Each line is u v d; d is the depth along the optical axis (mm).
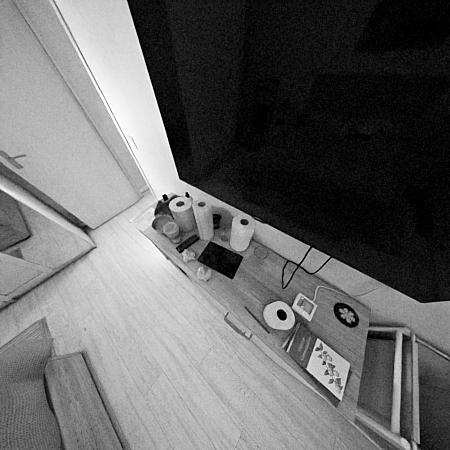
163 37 310
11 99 1059
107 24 539
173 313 1316
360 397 583
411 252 279
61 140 1351
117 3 463
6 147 1139
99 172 1715
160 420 937
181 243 846
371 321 689
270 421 916
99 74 778
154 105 664
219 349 1145
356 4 158
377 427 463
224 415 939
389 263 319
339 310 614
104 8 504
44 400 737
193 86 339
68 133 1365
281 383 1017
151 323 1274
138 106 745
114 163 1794
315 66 204
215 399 983
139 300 1397
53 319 1325
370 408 534
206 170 515
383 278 352
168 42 310
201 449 862
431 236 245
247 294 675
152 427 920
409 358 515
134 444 883
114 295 1435
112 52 615
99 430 845
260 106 279
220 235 894
